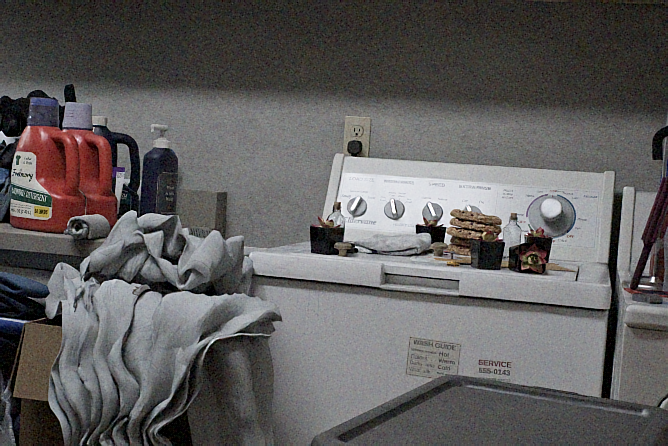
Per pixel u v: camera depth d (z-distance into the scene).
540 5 2.424
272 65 2.610
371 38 2.538
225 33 2.641
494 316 1.798
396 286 1.838
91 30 2.743
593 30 2.394
